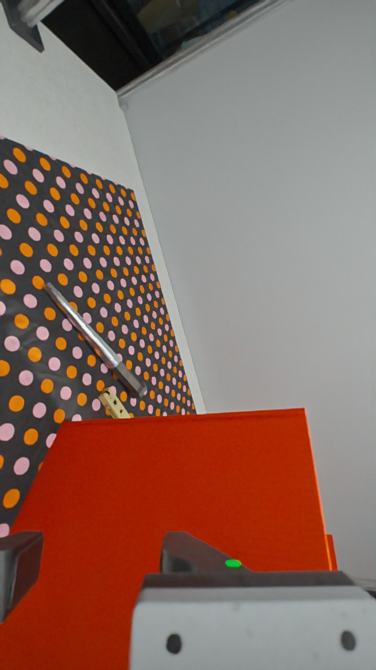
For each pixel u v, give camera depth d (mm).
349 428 729
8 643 209
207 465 244
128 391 509
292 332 709
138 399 534
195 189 689
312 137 579
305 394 743
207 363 818
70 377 389
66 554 240
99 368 447
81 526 252
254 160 628
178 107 649
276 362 746
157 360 631
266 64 570
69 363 392
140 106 677
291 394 757
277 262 673
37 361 345
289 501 201
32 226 373
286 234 649
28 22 412
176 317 777
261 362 760
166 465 260
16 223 351
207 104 627
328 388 718
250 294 718
